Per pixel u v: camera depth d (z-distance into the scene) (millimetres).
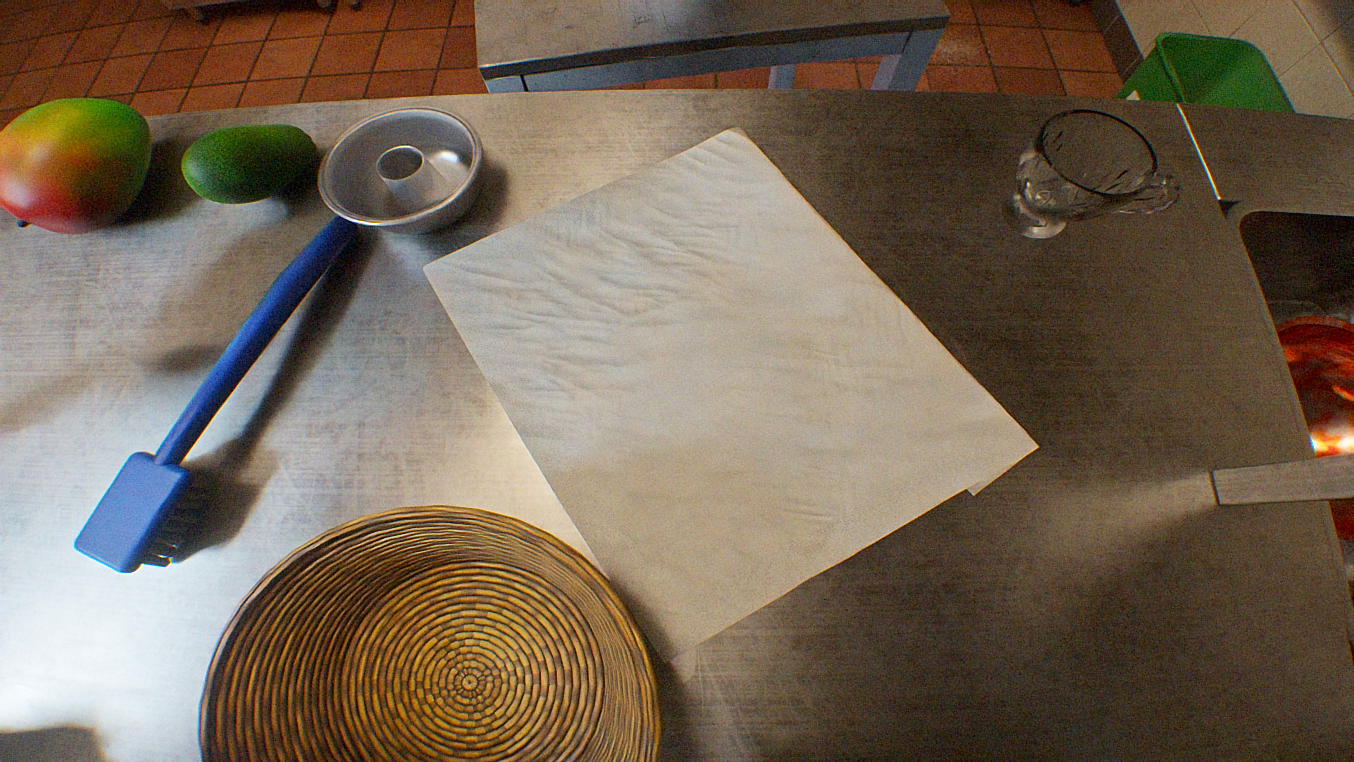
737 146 392
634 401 340
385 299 366
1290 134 413
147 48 1681
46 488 324
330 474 328
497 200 391
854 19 488
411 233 368
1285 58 1070
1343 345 464
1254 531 311
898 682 289
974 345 352
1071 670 289
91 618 298
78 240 386
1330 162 404
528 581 303
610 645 270
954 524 316
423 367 350
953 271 370
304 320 361
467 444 333
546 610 298
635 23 487
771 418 336
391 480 326
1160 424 334
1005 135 408
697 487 323
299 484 326
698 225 380
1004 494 321
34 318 365
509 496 323
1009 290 365
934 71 1589
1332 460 249
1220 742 273
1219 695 281
